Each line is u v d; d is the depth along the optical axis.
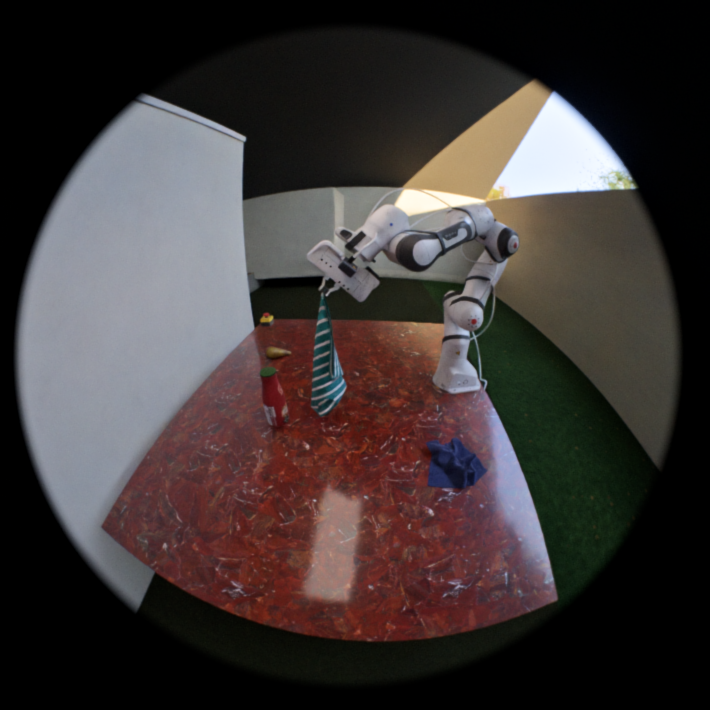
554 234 2.796
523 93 1.465
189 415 0.839
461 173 4.729
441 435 0.770
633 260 1.158
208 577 0.320
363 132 3.778
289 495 0.584
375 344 1.370
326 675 0.337
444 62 1.447
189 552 0.366
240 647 0.408
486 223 0.607
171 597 0.537
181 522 0.439
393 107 2.871
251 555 0.407
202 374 1.496
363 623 0.266
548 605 0.417
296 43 1.252
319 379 0.757
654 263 0.841
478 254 6.328
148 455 0.620
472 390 0.969
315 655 0.438
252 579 0.347
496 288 5.685
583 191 1.673
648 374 1.076
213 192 1.271
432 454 0.694
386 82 2.188
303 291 5.701
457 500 0.543
